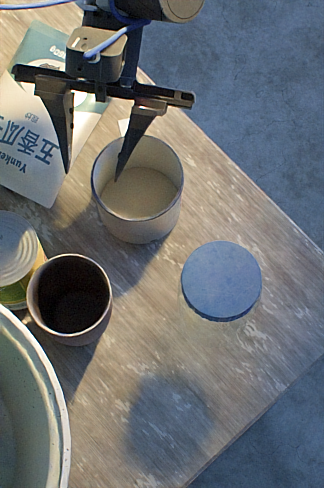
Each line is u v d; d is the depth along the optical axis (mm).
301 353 955
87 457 928
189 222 998
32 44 1037
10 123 1001
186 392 945
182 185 919
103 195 1005
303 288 975
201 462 925
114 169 995
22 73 874
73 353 959
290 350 956
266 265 983
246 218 999
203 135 1028
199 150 1022
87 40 783
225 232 994
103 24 835
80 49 768
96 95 858
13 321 855
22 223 894
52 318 960
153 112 845
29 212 1004
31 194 993
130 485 920
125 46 799
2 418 937
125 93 870
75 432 935
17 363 870
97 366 954
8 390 916
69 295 969
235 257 850
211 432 934
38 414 859
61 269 914
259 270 846
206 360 955
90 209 1004
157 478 921
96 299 967
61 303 968
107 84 864
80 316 964
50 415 836
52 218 1002
